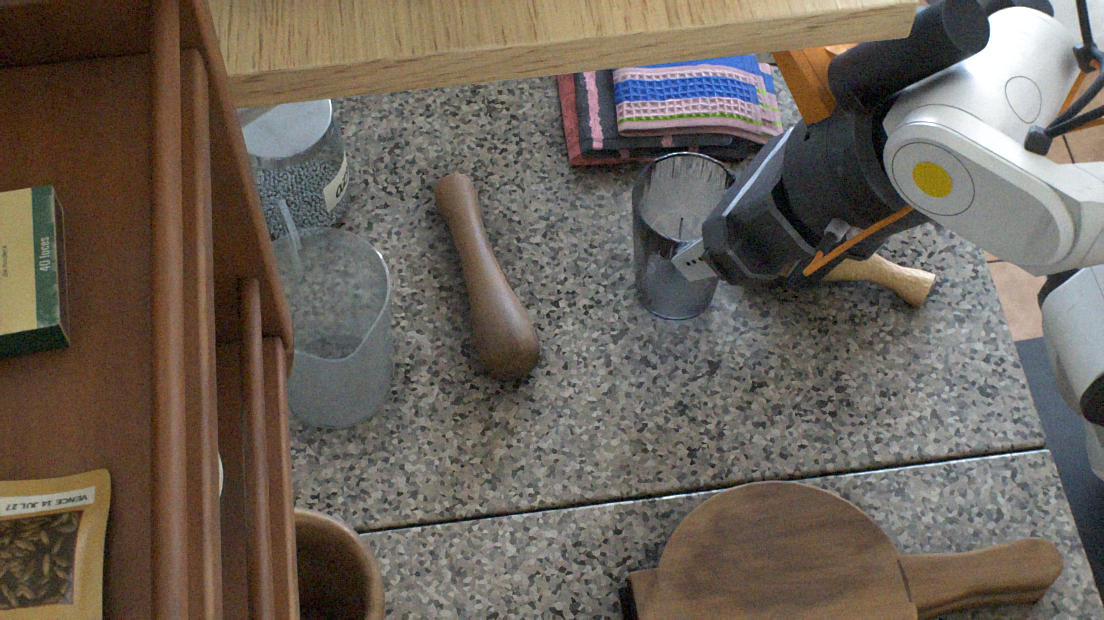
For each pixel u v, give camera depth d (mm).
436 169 1214
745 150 1212
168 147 482
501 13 663
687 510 1062
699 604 984
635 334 1135
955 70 835
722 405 1104
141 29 528
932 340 1131
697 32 663
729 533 1009
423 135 1231
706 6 665
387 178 1210
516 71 669
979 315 1142
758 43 674
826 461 1081
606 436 1092
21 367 472
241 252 650
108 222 499
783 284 1157
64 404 465
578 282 1159
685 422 1097
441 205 1168
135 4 518
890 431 1093
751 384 1113
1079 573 1037
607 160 1212
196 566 438
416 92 1254
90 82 530
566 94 1237
